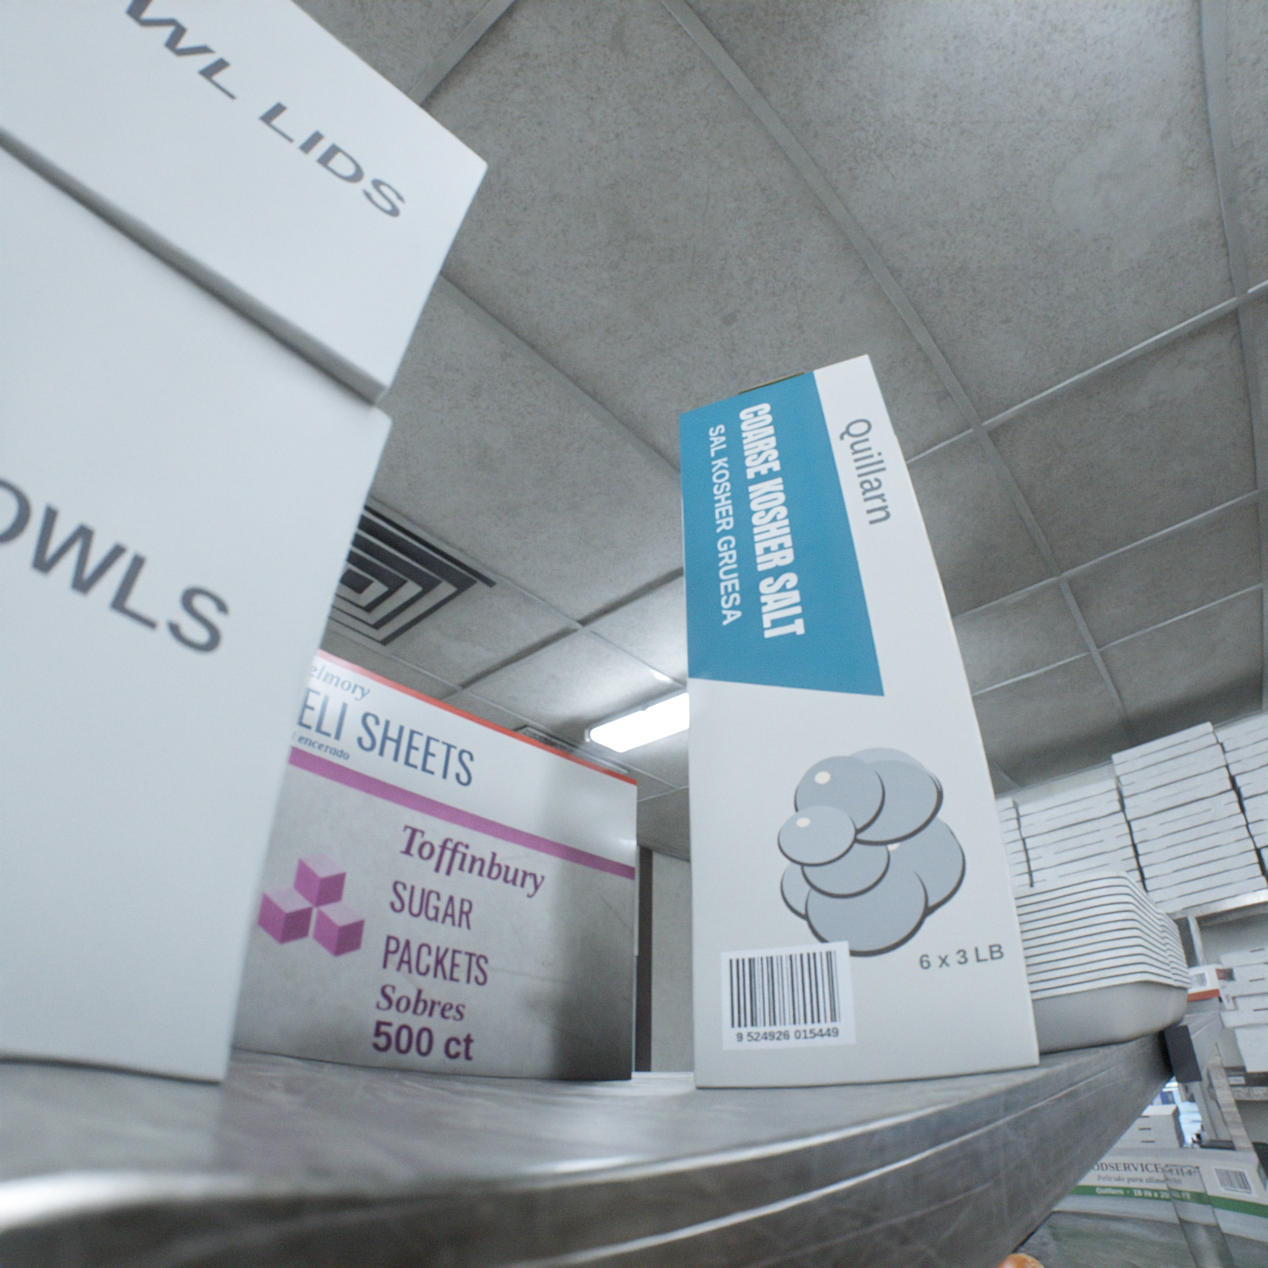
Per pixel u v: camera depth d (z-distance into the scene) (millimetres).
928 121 932
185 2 173
